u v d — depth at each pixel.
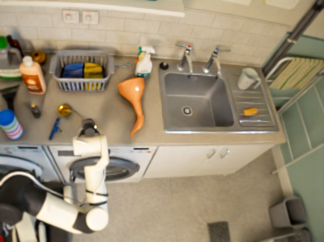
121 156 1.541
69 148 1.324
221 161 1.813
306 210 2.044
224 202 2.184
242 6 1.353
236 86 1.686
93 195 0.842
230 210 2.157
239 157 1.781
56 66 1.297
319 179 1.934
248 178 2.355
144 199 2.051
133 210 1.986
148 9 1.042
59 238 1.608
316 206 1.936
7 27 1.276
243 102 1.626
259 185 2.342
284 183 2.348
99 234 1.833
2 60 1.177
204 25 1.448
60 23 1.316
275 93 2.228
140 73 1.487
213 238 2.000
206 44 1.591
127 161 1.551
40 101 1.311
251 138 1.495
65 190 1.768
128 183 2.090
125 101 1.431
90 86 1.358
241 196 2.246
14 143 1.178
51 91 1.357
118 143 1.296
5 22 1.244
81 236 1.794
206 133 1.443
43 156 1.411
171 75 1.634
